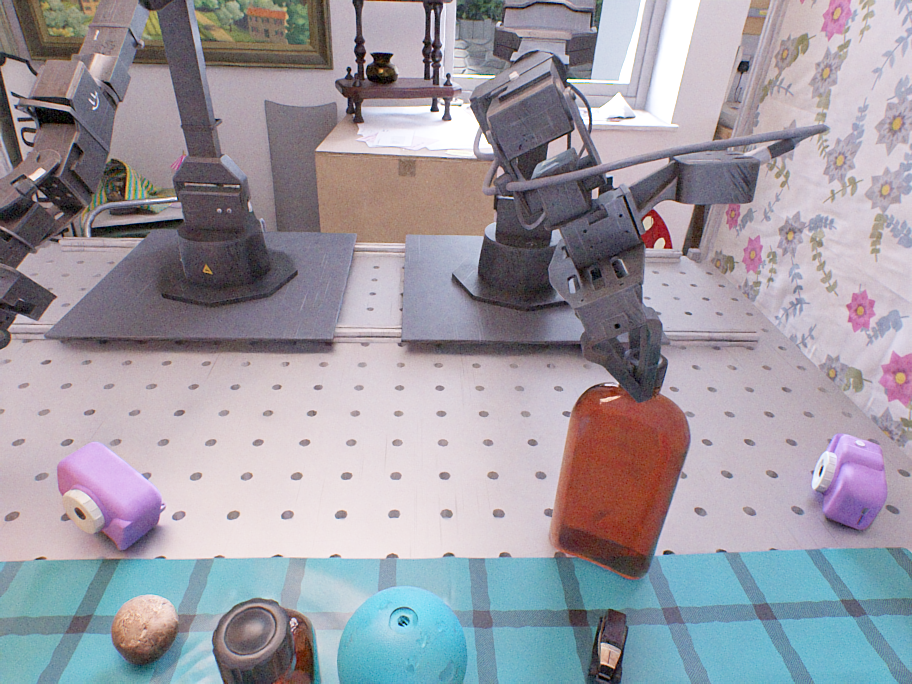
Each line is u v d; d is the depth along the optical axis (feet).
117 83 1.844
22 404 2.225
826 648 1.520
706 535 1.826
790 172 2.889
